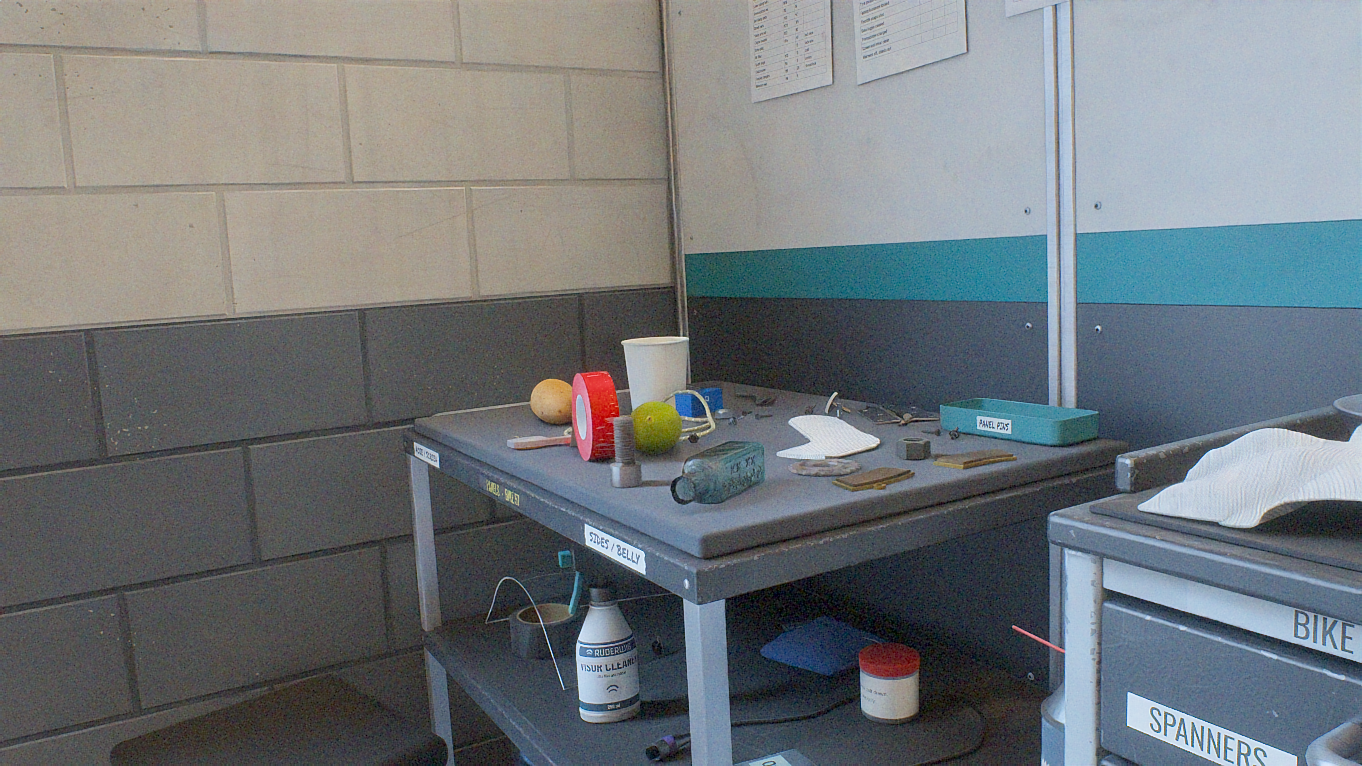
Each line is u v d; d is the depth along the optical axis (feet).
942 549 4.572
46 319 4.680
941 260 4.387
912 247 4.533
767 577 2.643
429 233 5.583
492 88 5.699
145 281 4.883
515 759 4.936
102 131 4.738
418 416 5.635
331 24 5.228
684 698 4.022
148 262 4.884
